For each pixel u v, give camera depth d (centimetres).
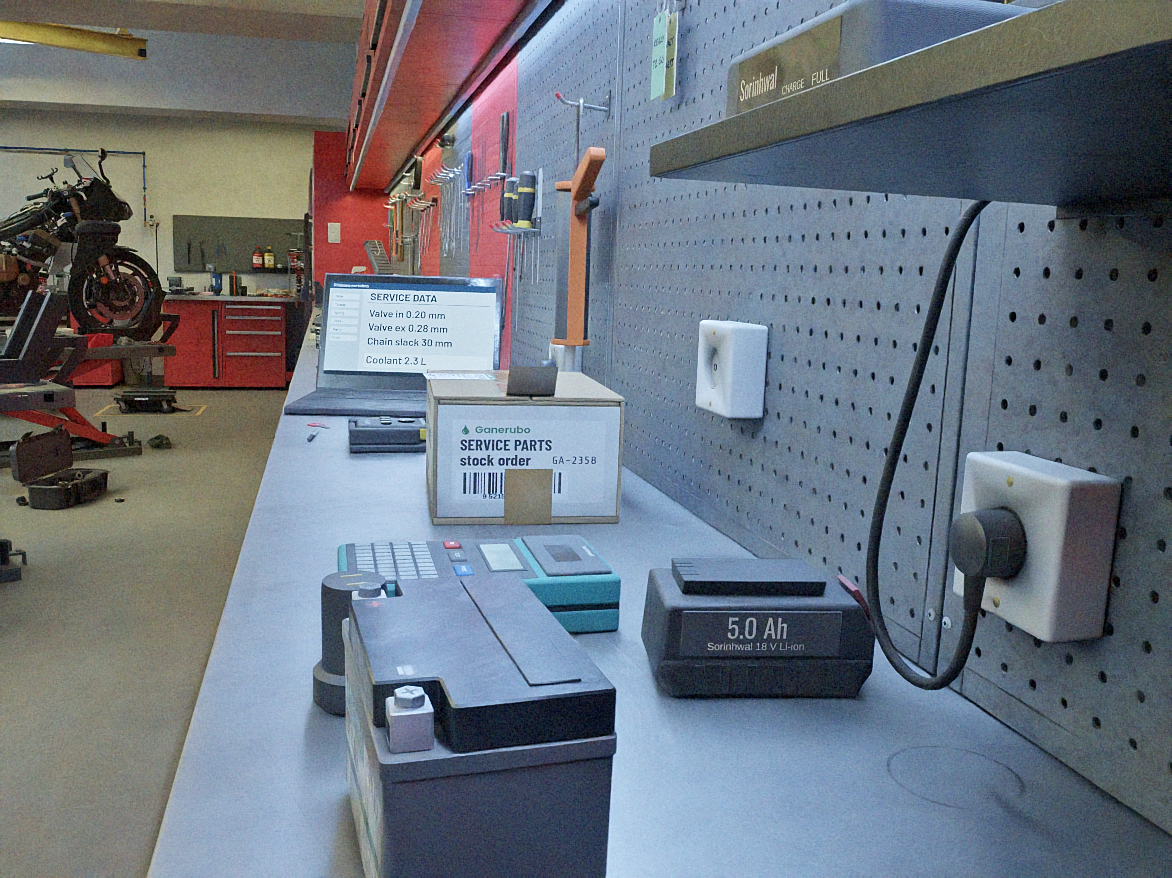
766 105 34.9
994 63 22.8
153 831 214.7
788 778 51.5
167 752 250.3
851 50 29.8
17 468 481.9
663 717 58.3
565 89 165.1
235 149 987.1
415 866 35.1
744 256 94.8
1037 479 50.3
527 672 37.4
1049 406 54.6
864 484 73.9
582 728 36.3
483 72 232.5
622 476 127.8
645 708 59.4
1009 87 22.9
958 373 62.6
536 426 100.2
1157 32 18.2
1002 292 58.4
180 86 749.9
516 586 48.0
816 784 51.0
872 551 58.2
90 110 767.2
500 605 44.9
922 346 55.7
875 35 28.9
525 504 101.3
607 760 36.8
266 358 966.5
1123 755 49.3
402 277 198.8
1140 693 51.2
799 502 84.1
